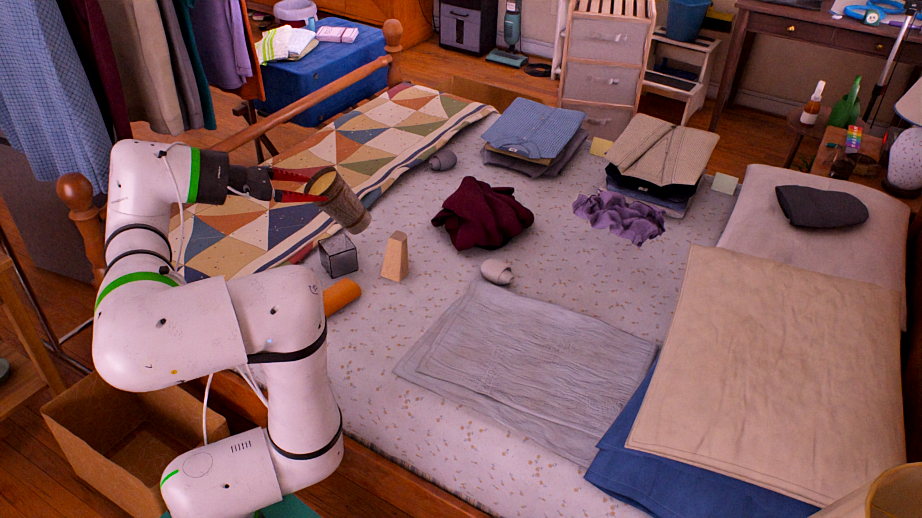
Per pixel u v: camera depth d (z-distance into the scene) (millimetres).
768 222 1777
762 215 1808
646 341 1596
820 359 1217
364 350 1556
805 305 1321
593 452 1348
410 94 2591
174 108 1958
